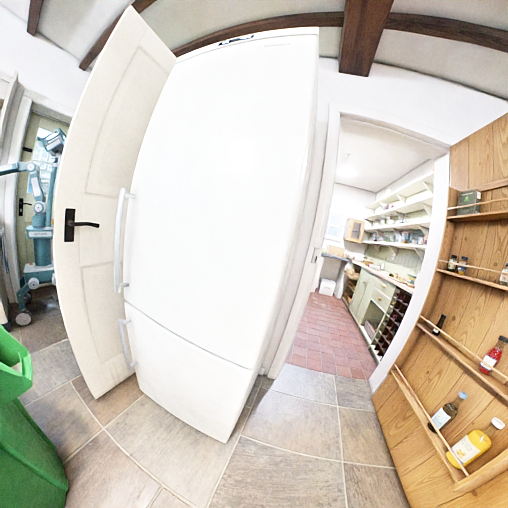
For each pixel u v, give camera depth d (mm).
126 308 574
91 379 505
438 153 636
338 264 3593
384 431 518
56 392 411
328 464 412
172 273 455
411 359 641
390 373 718
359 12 281
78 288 478
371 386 942
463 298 420
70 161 344
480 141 314
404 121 612
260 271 367
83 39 457
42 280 816
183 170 415
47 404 333
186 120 402
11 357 167
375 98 666
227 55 335
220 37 646
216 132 373
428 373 471
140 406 605
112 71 311
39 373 432
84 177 416
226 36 637
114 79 336
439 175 687
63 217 380
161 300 484
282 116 315
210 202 394
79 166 382
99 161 455
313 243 916
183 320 460
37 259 790
